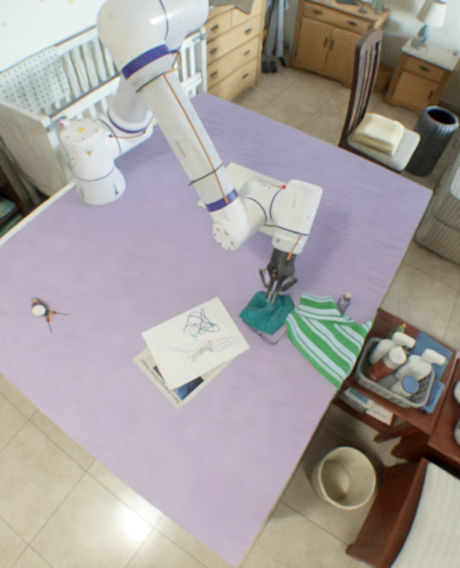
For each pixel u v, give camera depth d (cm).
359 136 228.3
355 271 128.6
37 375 103.7
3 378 186.5
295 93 343.0
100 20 70.5
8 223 217.1
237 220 96.8
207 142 87.9
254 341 112.7
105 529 153.1
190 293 120.8
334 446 177.3
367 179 154.6
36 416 177.5
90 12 207.8
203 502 88.9
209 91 285.6
